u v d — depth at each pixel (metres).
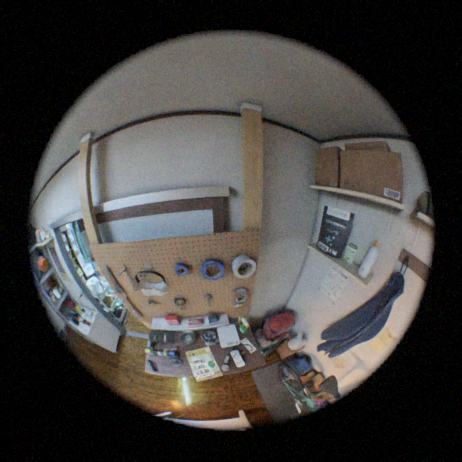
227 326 0.864
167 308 0.612
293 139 0.553
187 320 0.664
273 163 0.589
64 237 0.759
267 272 0.880
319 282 0.780
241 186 0.599
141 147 0.394
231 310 0.752
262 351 0.963
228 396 0.363
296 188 0.680
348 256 0.473
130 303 0.518
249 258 0.547
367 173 0.234
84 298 0.504
